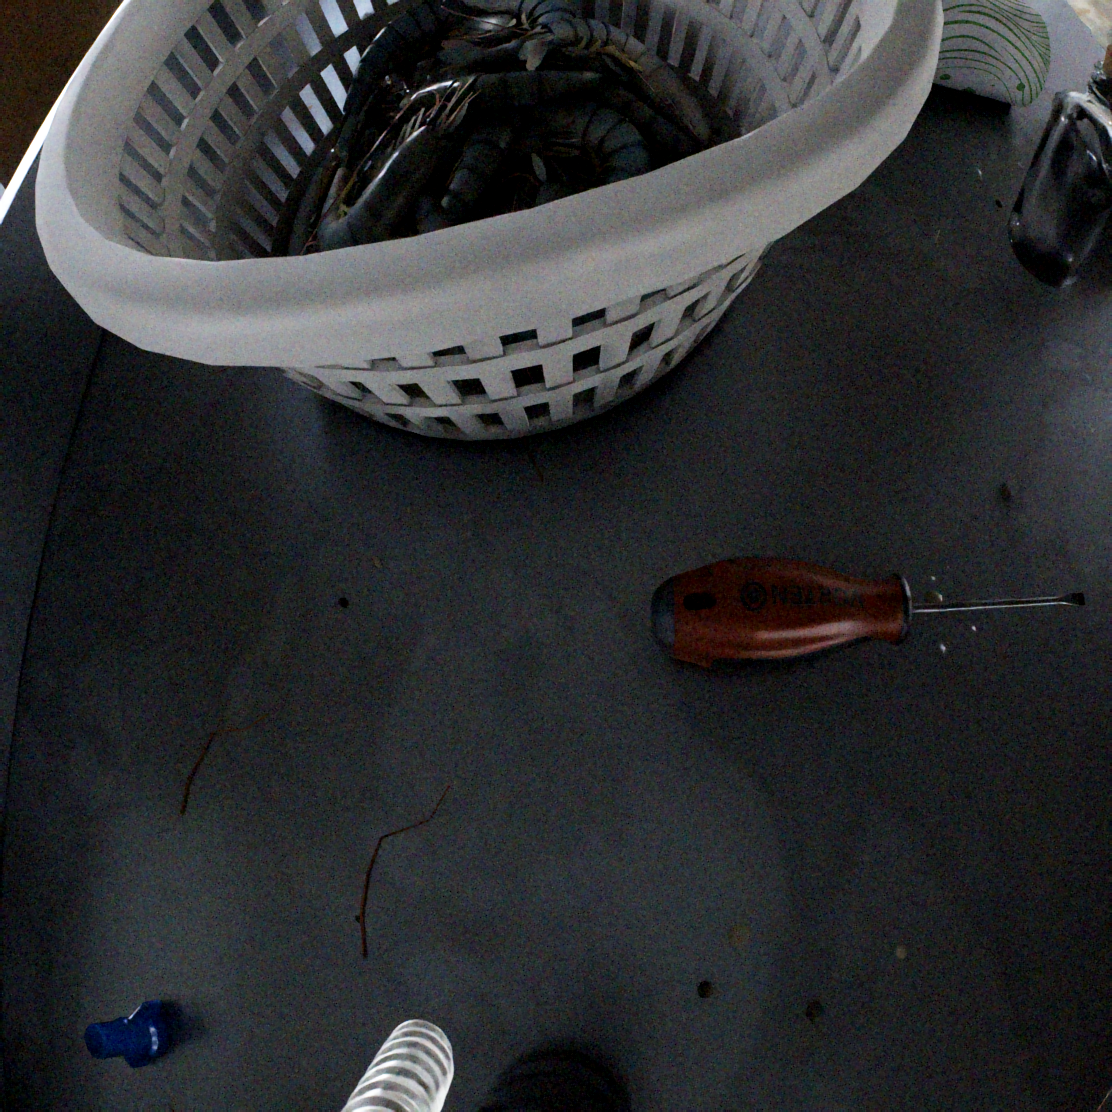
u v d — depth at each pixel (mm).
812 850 179
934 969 161
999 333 227
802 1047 160
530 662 208
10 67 889
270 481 242
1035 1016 148
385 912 188
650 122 233
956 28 231
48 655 232
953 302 233
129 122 188
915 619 196
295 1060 174
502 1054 170
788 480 217
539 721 202
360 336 111
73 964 189
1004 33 228
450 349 224
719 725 195
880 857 175
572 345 158
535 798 195
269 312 109
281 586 227
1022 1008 150
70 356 264
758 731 193
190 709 217
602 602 212
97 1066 175
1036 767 174
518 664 208
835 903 173
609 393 205
